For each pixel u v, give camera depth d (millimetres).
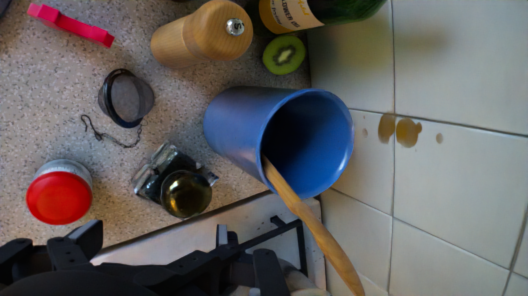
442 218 323
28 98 290
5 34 266
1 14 248
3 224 298
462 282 317
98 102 300
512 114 235
